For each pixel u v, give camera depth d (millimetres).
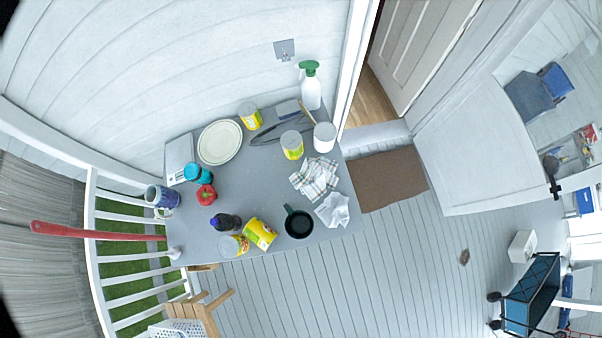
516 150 569
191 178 537
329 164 676
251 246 586
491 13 414
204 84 541
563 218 1112
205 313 701
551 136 952
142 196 1291
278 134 719
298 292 1146
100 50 222
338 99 813
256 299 1119
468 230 1254
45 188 529
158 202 503
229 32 398
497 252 1159
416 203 1347
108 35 205
